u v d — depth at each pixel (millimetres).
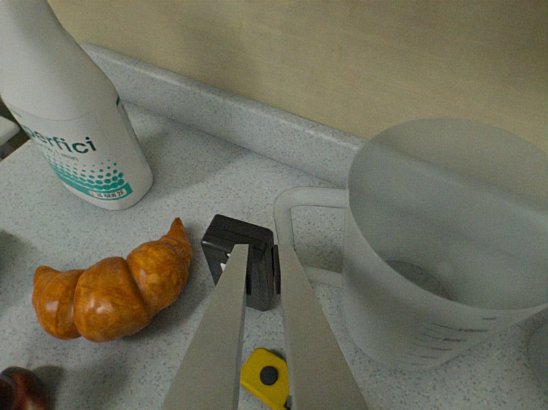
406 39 272
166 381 292
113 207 381
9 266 352
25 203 394
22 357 305
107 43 445
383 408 279
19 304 331
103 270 289
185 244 333
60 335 285
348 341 307
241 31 338
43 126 304
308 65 329
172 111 451
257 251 254
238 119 402
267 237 261
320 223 373
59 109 288
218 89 402
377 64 297
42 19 260
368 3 267
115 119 323
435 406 279
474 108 284
